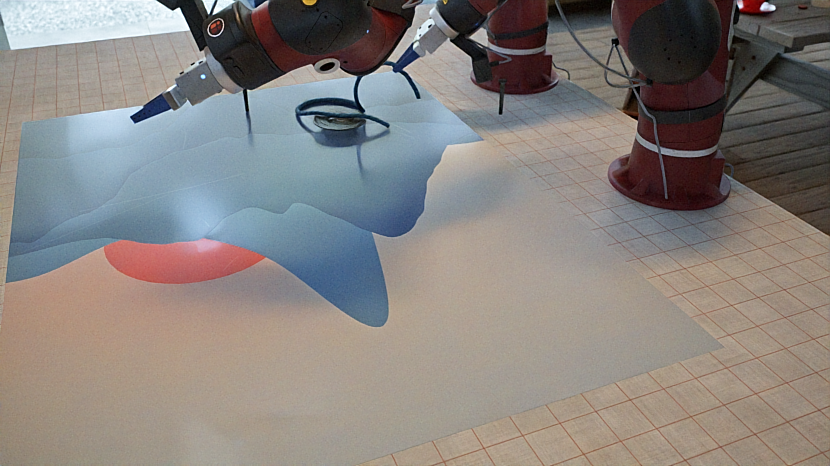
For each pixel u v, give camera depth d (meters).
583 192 1.278
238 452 0.786
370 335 0.950
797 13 2.540
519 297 1.020
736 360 0.912
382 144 1.441
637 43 0.974
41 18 5.109
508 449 0.791
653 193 1.254
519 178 1.320
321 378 0.883
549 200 1.252
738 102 3.822
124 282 1.048
